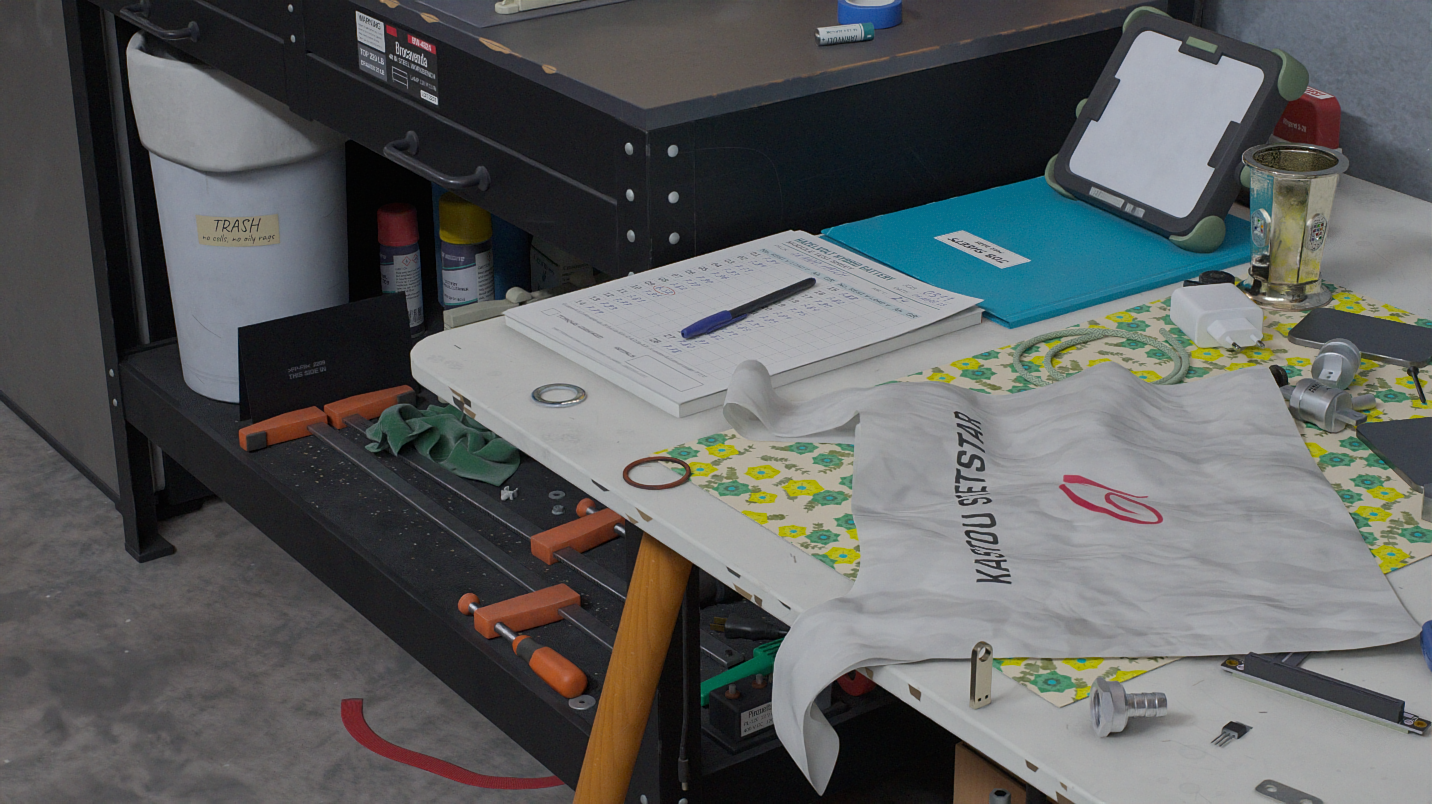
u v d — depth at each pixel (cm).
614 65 199.3
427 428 272.7
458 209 295.8
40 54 303.2
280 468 275.2
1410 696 133.4
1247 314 177.1
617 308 182.8
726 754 220.1
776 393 171.3
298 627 297.4
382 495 268.8
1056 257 193.6
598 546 257.3
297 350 284.6
